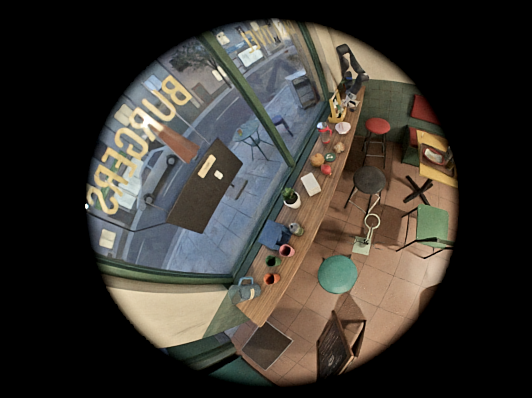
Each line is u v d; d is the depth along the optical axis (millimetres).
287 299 1541
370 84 1123
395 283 1049
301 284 1555
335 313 1140
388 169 1577
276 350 1243
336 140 1051
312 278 1530
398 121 1311
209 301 716
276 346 1274
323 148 1080
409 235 1165
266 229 811
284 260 858
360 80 681
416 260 1015
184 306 567
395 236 1255
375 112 1442
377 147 1774
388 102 1181
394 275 1093
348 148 969
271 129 799
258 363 1207
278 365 1113
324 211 872
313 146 1148
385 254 1242
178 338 551
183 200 500
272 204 1072
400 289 988
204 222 609
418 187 1239
